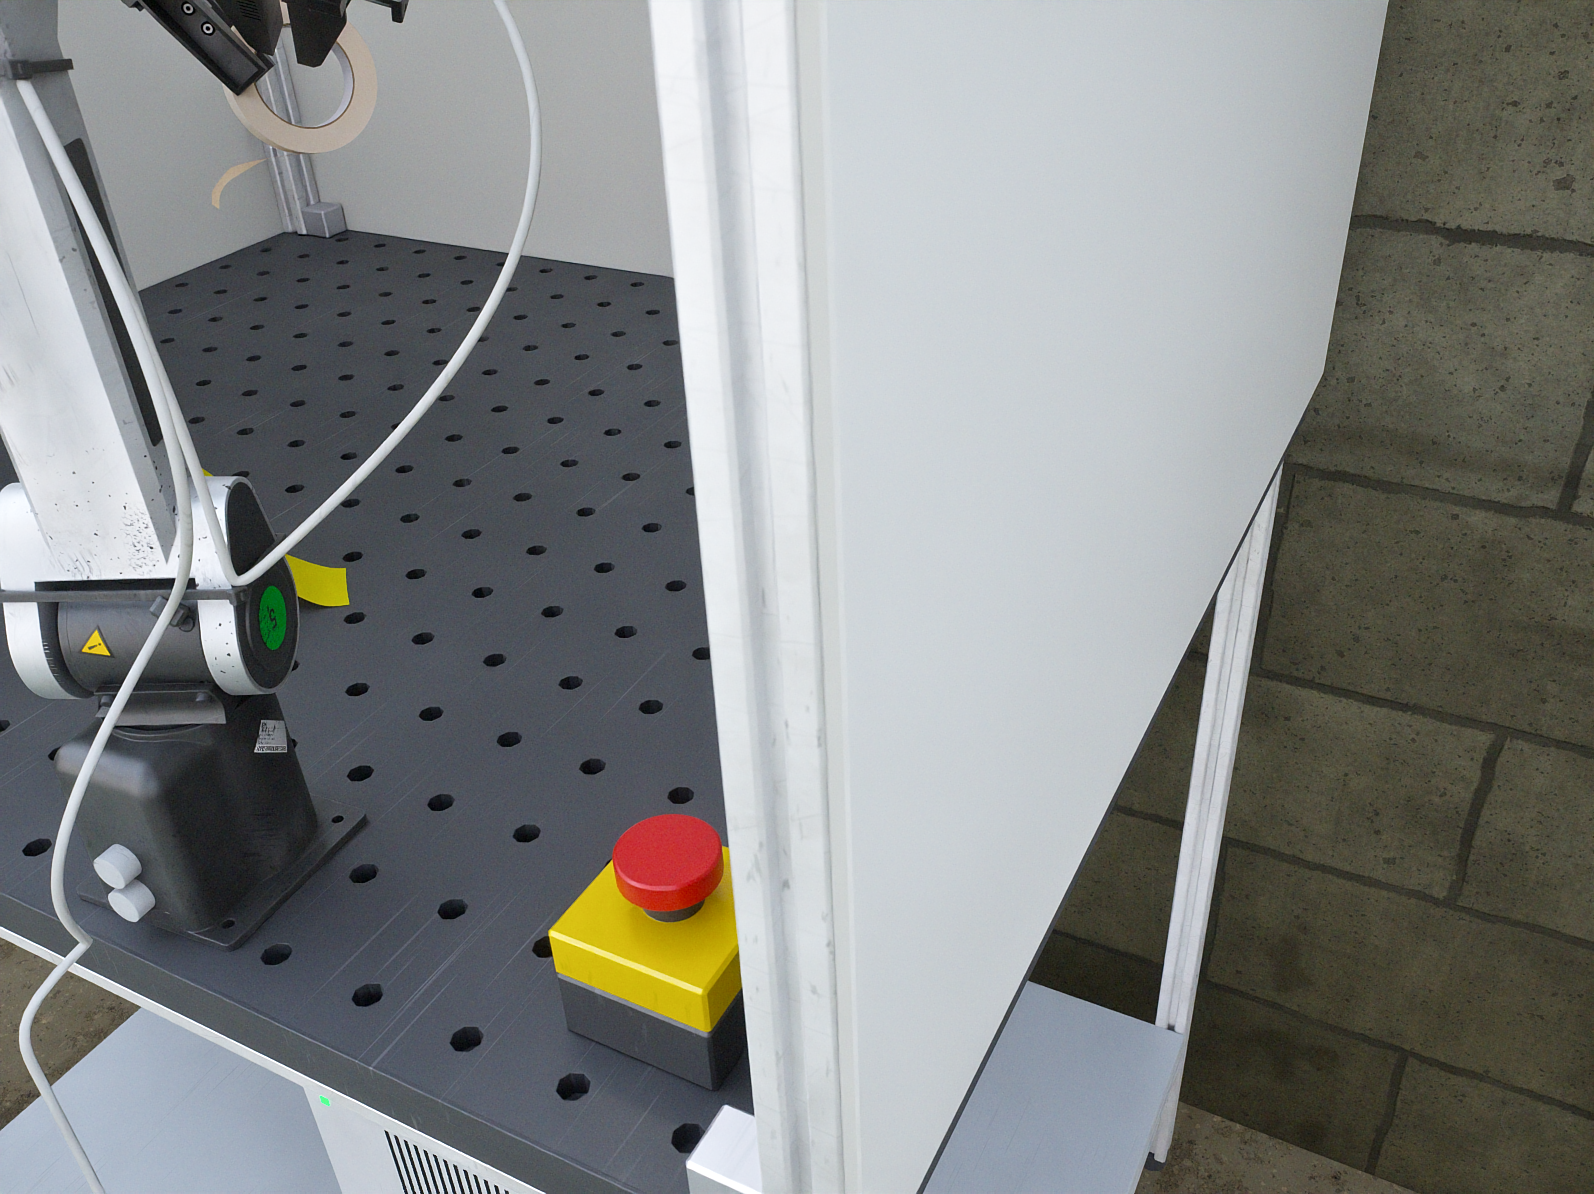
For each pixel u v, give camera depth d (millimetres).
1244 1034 1464
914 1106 441
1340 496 1116
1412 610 1135
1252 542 1062
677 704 706
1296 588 1175
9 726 714
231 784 576
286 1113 1330
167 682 548
